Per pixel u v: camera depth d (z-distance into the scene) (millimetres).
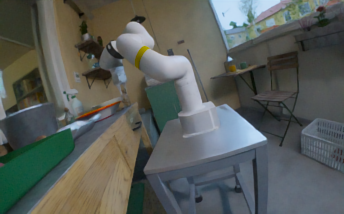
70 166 137
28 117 263
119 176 275
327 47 716
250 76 1863
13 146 240
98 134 271
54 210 82
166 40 2111
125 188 276
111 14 1898
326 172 563
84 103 1110
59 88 875
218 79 2337
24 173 88
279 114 1559
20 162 87
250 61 1805
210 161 325
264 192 334
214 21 2197
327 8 591
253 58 1720
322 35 609
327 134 806
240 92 2345
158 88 1792
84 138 277
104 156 249
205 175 1110
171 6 2044
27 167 95
